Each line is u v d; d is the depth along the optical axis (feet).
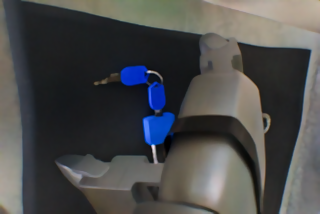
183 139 0.363
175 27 0.765
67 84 0.629
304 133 1.291
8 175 0.614
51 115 0.625
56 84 0.615
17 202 0.639
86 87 0.655
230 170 0.319
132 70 0.696
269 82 1.045
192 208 0.281
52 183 0.663
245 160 0.334
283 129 1.174
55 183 0.667
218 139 0.337
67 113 0.644
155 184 0.408
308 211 1.277
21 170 0.627
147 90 0.754
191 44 0.797
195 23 0.800
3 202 0.621
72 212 0.705
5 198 0.622
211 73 0.493
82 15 0.611
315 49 1.188
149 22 0.718
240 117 0.356
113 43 0.666
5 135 0.591
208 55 0.548
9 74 0.568
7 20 0.535
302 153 1.301
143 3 0.696
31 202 0.640
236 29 0.897
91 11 0.630
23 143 0.605
